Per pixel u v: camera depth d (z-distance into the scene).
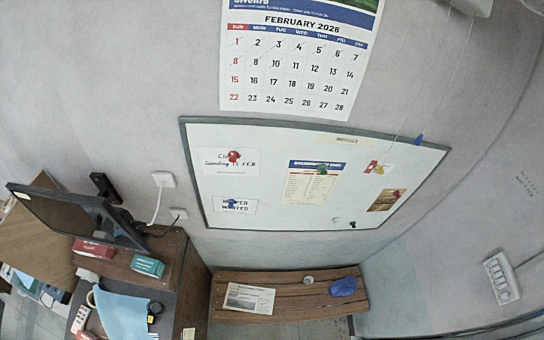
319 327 1.178
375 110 0.383
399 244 0.923
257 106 0.377
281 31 0.262
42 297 0.449
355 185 0.558
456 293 0.466
